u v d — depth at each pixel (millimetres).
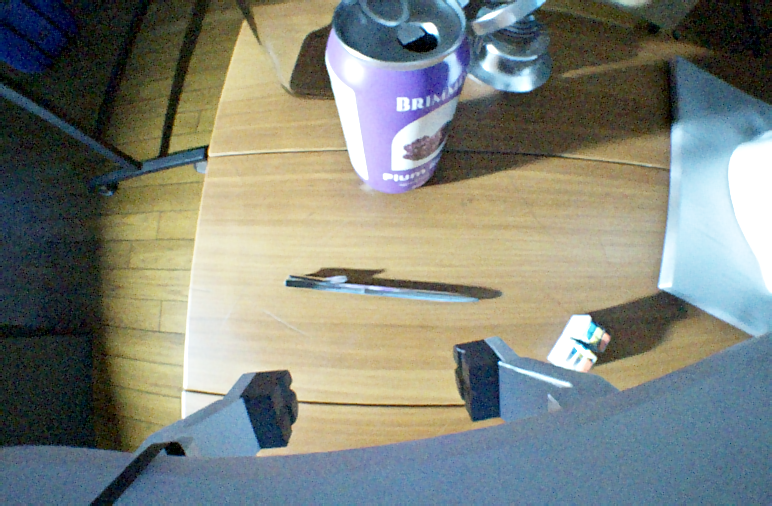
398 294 199
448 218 215
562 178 219
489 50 211
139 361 920
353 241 213
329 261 211
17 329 755
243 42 251
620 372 193
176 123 1084
